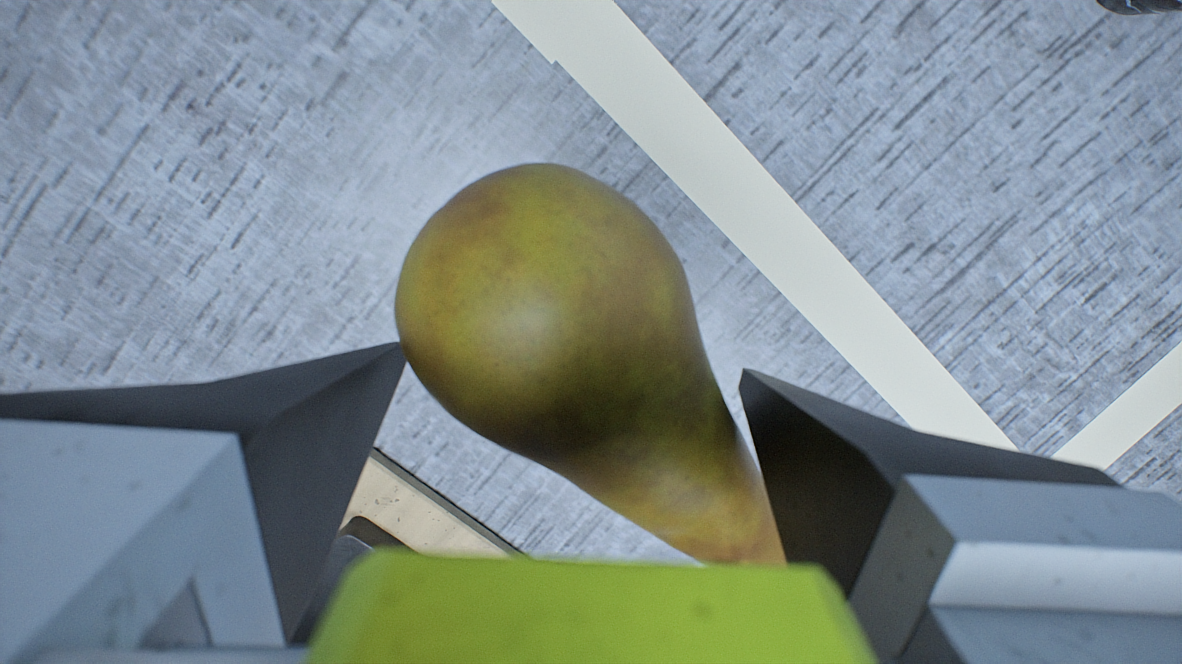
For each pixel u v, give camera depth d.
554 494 0.266
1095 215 0.252
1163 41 0.234
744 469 0.116
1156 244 0.259
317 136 0.213
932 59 0.227
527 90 0.216
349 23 0.204
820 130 0.230
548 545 0.274
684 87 0.221
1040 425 0.281
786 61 0.222
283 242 0.223
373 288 0.231
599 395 0.092
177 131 0.208
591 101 0.219
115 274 0.220
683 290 0.103
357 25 0.204
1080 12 0.227
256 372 0.086
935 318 0.259
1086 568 0.060
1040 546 0.058
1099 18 0.229
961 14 0.223
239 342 0.232
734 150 0.229
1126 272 0.262
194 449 0.057
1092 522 0.063
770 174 0.234
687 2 0.213
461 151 0.220
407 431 0.250
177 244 0.219
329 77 0.208
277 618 0.073
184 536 0.053
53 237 0.215
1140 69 0.236
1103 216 0.253
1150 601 0.063
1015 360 0.269
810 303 0.251
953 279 0.255
